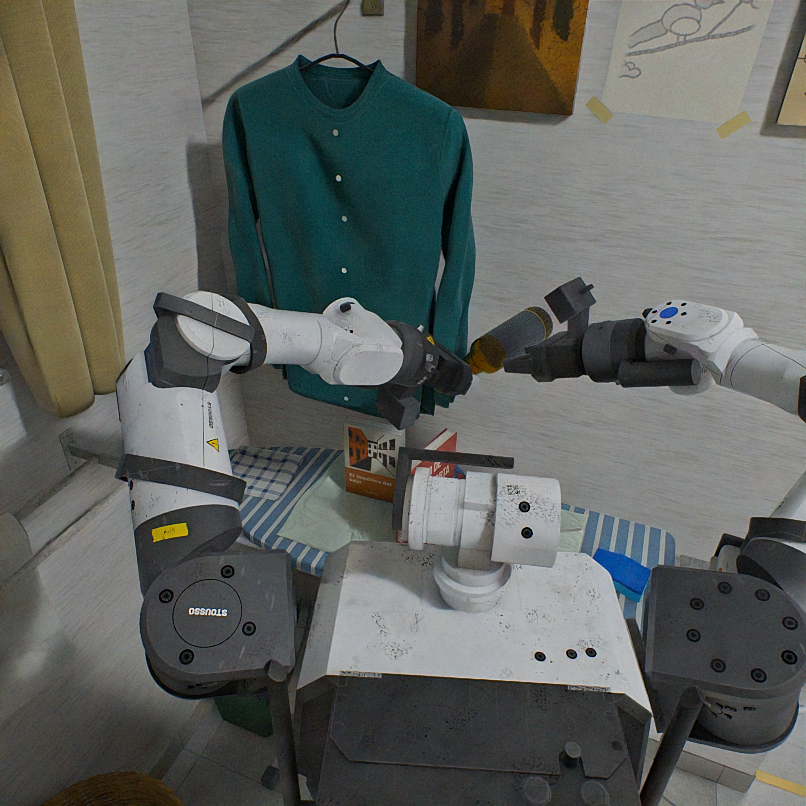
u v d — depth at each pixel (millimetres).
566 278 1177
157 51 1142
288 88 1034
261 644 482
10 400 1017
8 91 748
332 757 404
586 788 390
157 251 1249
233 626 482
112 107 1077
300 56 1021
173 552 512
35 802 1272
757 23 894
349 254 1160
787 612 474
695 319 780
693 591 505
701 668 468
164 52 1157
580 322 911
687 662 473
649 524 1383
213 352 605
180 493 534
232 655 473
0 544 959
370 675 452
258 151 1107
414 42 1070
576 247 1142
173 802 1273
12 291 864
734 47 917
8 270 848
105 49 1040
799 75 892
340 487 1351
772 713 480
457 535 460
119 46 1064
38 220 825
